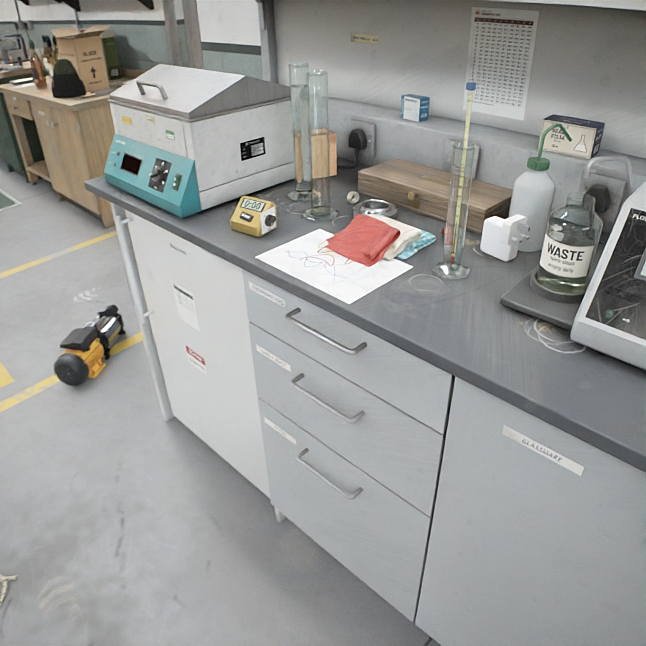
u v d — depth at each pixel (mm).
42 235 3295
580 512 711
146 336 1695
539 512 766
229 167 1161
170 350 1621
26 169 4067
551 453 706
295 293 903
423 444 892
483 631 997
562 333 760
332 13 1427
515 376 683
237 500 1604
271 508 1578
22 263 2973
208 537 1496
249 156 1189
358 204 1152
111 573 1399
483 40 1171
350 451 1063
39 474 1688
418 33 1276
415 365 827
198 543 1479
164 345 1639
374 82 1428
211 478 1676
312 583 1375
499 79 1185
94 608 1314
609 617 749
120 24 3500
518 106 1180
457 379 775
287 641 1248
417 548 1038
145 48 3404
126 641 1245
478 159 1179
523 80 1147
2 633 1248
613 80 1020
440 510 934
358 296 855
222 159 1140
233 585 1372
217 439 1650
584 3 802
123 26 3483
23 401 1988
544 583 820
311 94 1604
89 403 1977
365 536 1167
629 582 697
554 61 1084
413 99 1272
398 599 1184
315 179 1332
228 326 1286
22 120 3981
